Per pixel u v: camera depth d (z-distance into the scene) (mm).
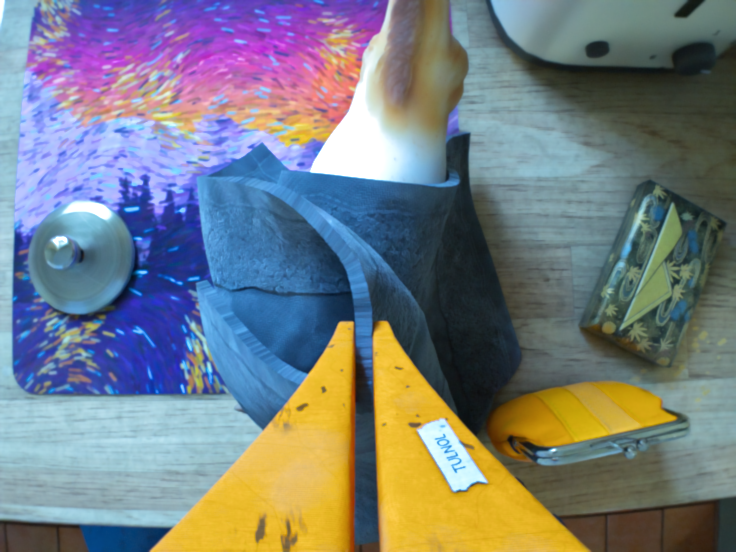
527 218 296
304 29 301
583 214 296
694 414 289
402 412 92
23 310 289
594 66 285
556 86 301
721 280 295
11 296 290
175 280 291
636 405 238
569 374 290
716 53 271
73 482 284
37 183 294
